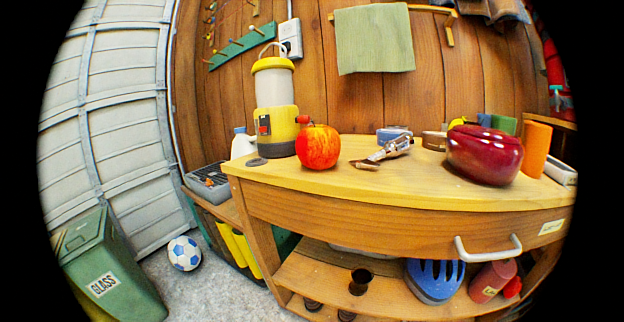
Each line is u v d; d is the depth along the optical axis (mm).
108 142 406
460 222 119
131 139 558
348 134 534
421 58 352
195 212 752
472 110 310
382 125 485
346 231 198
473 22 188
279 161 282
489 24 133
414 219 149
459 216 119
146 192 662
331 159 210
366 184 173
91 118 269
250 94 708
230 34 661
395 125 434
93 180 294
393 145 237
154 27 466
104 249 143
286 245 654
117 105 430
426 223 142
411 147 258
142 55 491
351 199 174
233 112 803
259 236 338
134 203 570
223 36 689
